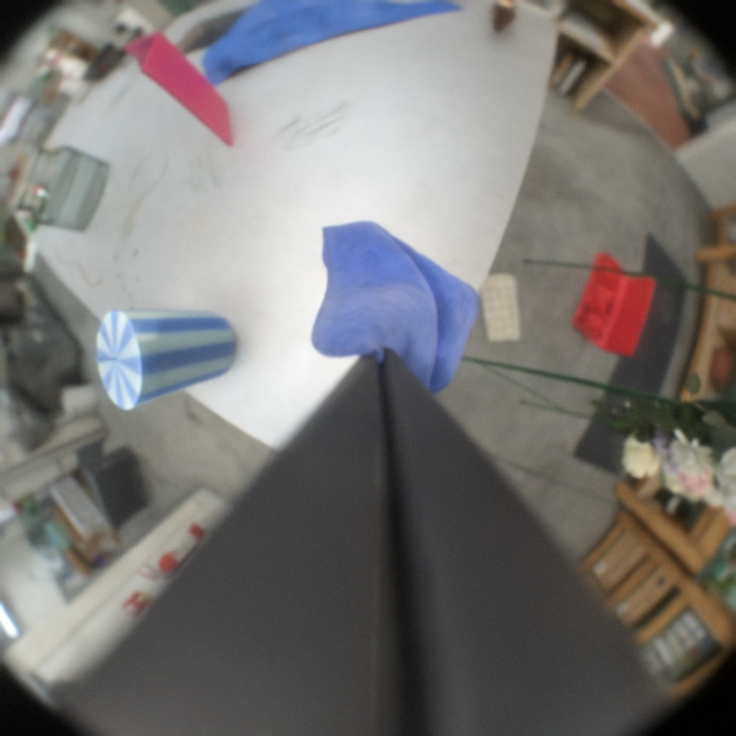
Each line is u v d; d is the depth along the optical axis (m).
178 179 0.189
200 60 0.155
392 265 0.146
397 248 0.148
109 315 0.108
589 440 0.999
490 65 0.126
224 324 0.197
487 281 0.970
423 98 0.148
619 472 0.990
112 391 0.117
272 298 0.195
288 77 0.156
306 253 0.186
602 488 1.028
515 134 0.143
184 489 1.435
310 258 0.186
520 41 0.105
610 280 0.823
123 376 0.112
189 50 0.182
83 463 1.405
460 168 0.158
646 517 0.663
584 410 0.993
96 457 1.586
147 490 1.546
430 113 0.151
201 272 0.200
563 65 0.475
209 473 1.356
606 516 1.045
